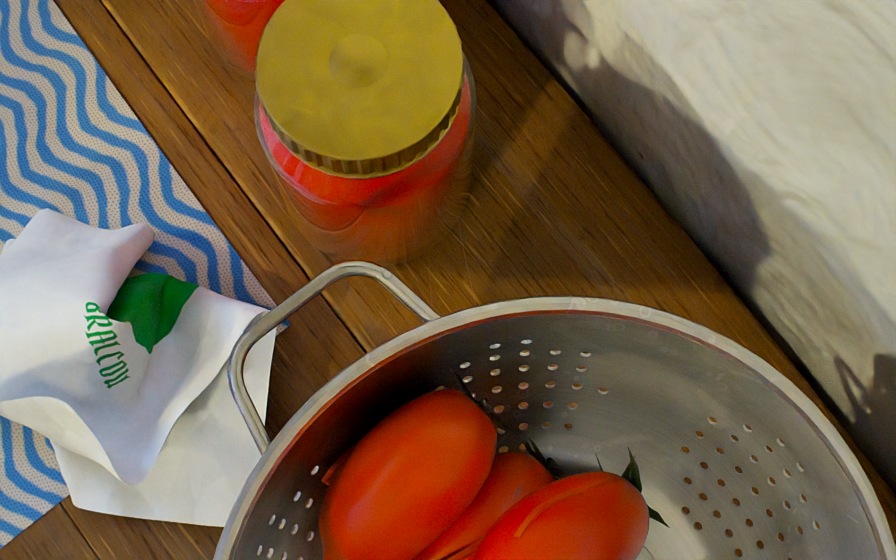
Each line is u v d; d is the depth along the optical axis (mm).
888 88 321
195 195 523
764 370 378
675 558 457
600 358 423
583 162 527
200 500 473
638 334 395
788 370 506
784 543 425
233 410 475
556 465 443
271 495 383
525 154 528
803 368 516
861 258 402
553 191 524
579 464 463
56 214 514
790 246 448
